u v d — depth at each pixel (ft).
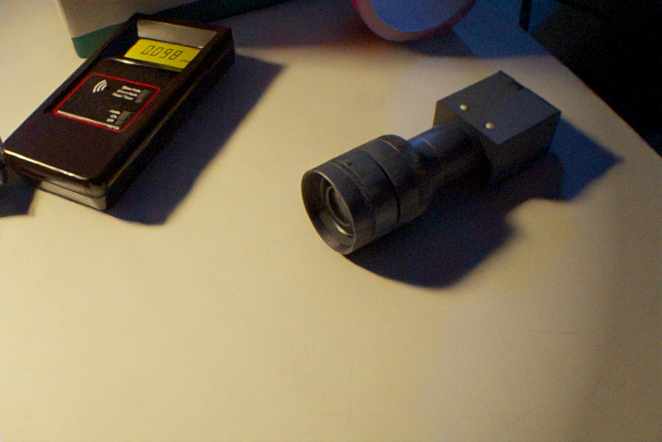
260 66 1.375
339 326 0.939
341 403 0.863
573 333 0.827
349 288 0.976
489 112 0.994
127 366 0.987
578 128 1.054
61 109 1.293
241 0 1.495
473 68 1.217
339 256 1.018
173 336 1.001
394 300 0.942
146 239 1.141
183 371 0.958
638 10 4.318
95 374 0.991
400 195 0.922
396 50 1.306
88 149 1.180
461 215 1.006
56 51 1.617
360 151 0.955
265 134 1.236
